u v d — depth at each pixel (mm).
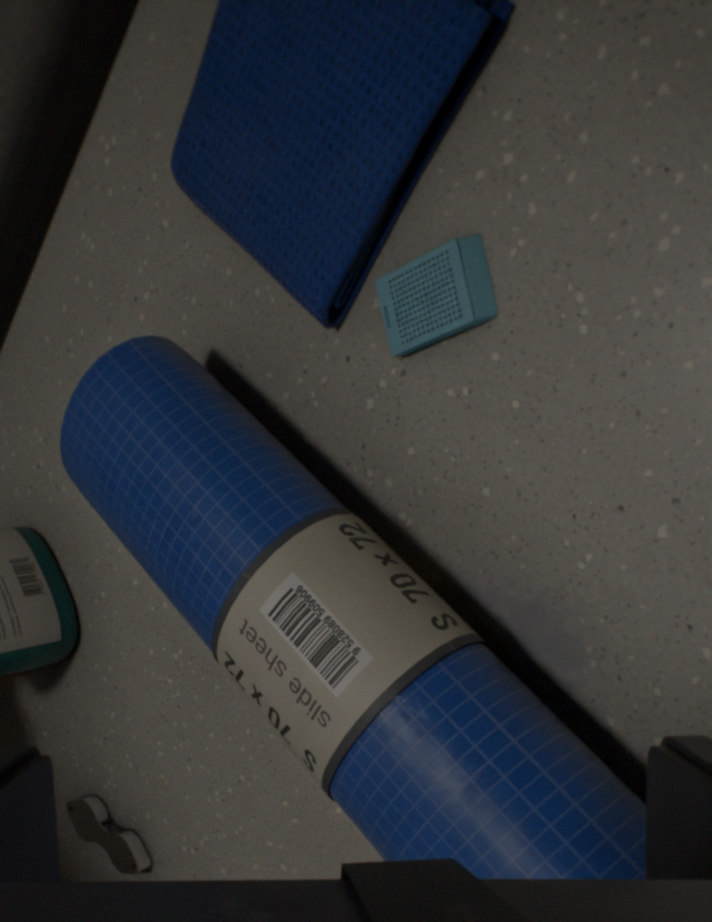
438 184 307
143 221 409
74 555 493
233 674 330
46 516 505
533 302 291
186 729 453
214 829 452
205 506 322
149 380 346
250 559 311
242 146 347
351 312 340
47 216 490
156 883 67
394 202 316
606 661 296
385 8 295
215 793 447
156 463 334
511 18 280
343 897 61
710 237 253
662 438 272
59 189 480
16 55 409
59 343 468
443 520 329
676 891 62
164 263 404
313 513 314
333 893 62
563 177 278
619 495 284
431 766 273
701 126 250
